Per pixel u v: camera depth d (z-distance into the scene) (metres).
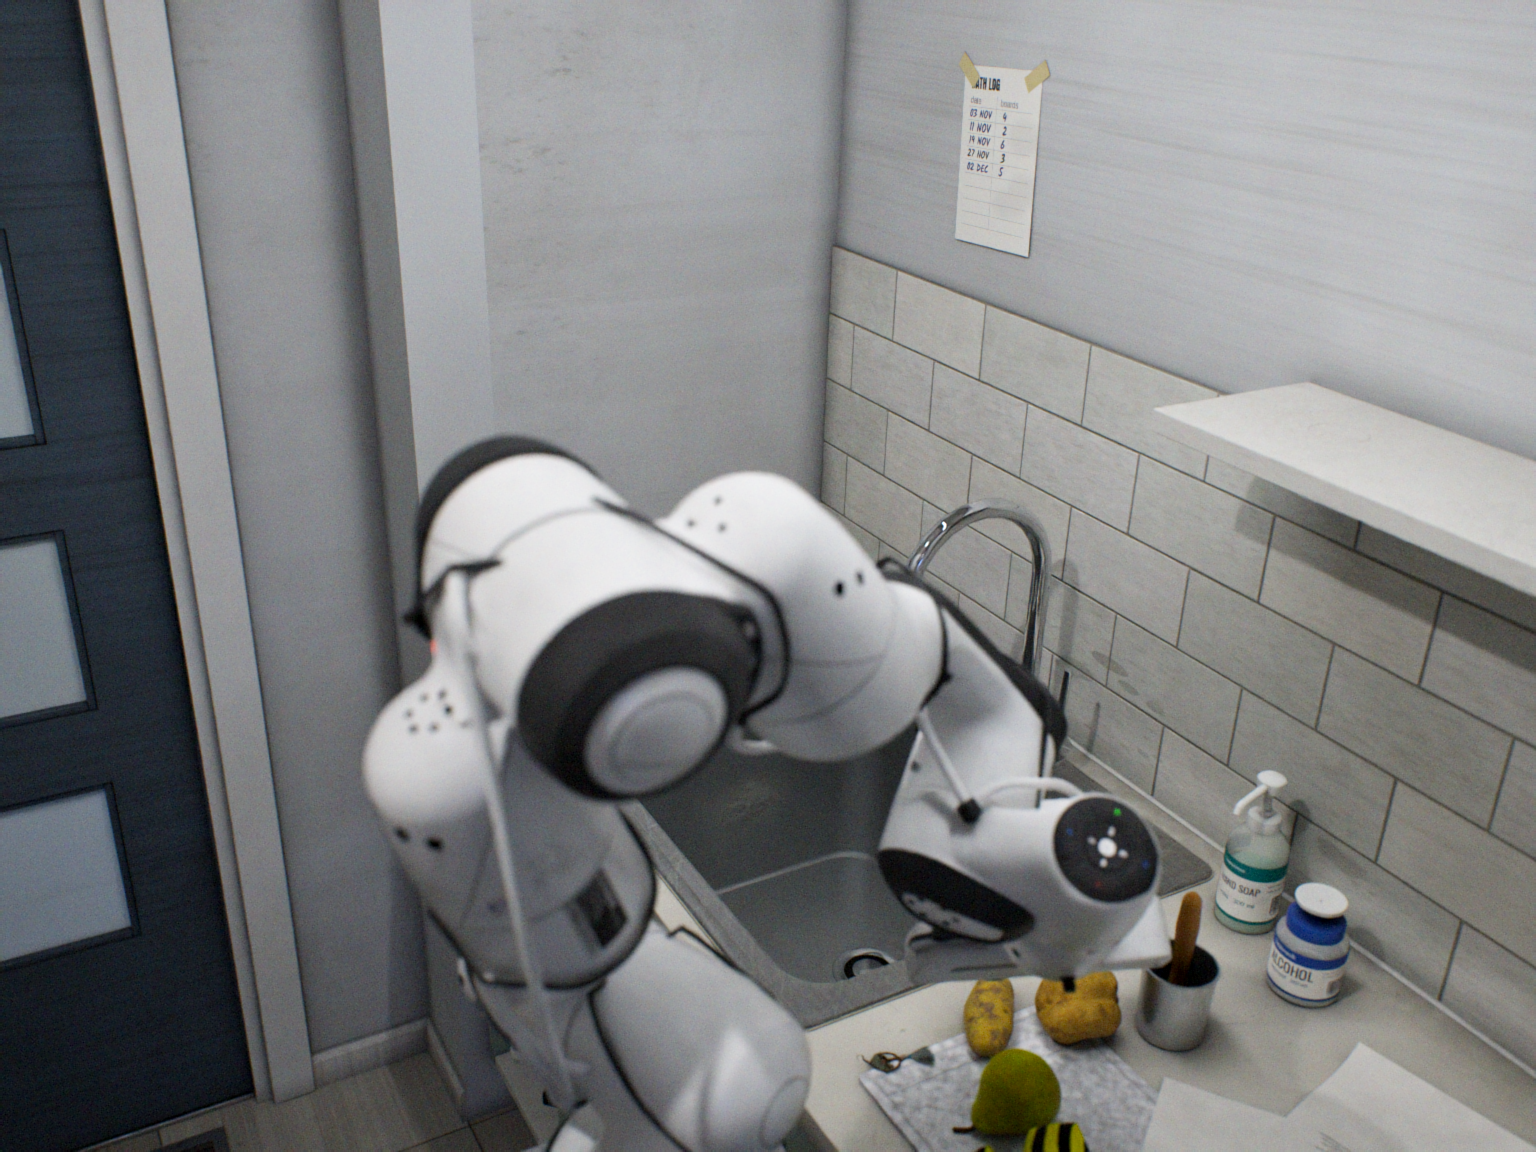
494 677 0.658
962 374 1.895
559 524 0.673
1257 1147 1.232
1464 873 1.354
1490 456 1.230
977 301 1.839
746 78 1.951
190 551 2.011
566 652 0.621
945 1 1.795
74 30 1.742
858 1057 1.323
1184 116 1.491
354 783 2.299
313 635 2.168
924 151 1.889
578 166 1.883
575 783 0.638
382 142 1.785
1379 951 1.461
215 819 2.204
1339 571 1.416
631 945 0.798
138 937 2.241
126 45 1.739
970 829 0.939
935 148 1.868
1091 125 1.612
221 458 1.983
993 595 1.925
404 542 2.069
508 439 0.740
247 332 1.953
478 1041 2.367
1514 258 1.206
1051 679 1.849
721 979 0.865
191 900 2.262
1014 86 1.711
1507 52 1.179
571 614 0.634
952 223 1.866
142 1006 2.291
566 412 2.009
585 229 1.920
